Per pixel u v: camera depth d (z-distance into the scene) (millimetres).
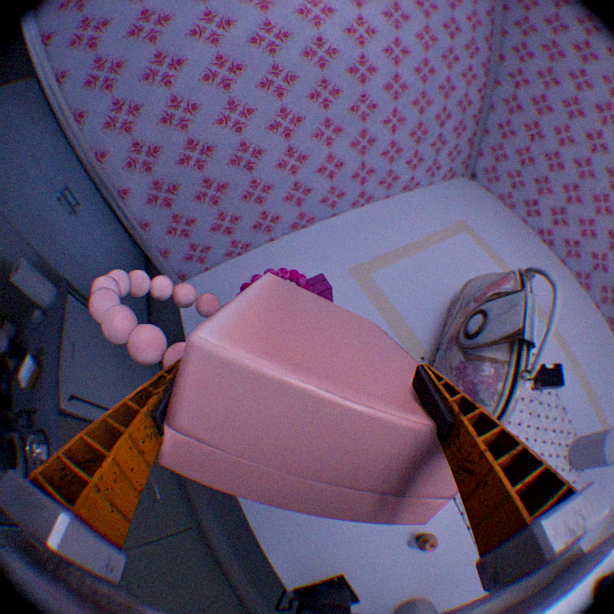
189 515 1006
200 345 62
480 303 370
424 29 317
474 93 503
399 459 74
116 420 59
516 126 496
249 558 905
